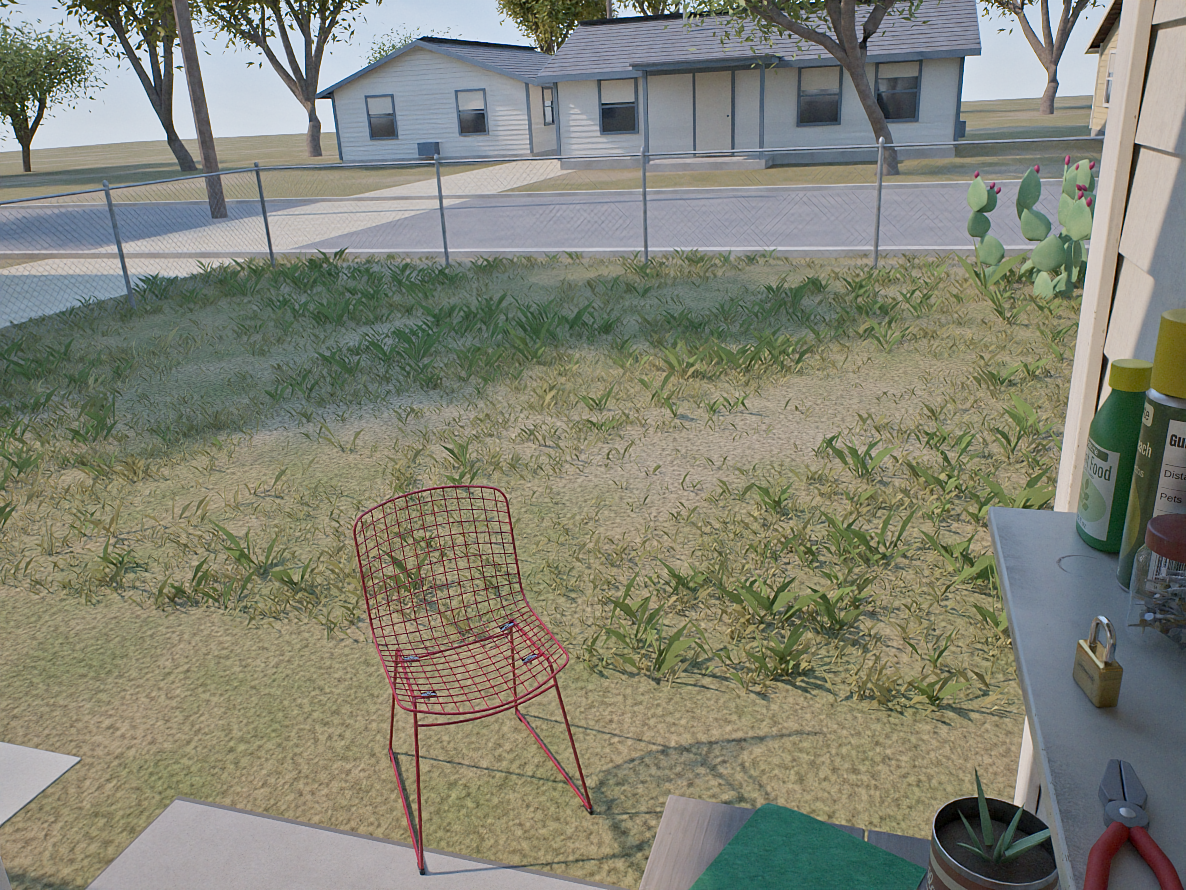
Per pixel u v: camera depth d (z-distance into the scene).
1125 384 0.836
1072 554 0.877
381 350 6.945
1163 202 1.158
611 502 4.309
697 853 1.209
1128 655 0.721
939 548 3.526
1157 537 0.697
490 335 7.511
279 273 10.472
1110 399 0.853
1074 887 0.518
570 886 2.205
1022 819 1.041
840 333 6.976
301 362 7.092
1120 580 0.811
